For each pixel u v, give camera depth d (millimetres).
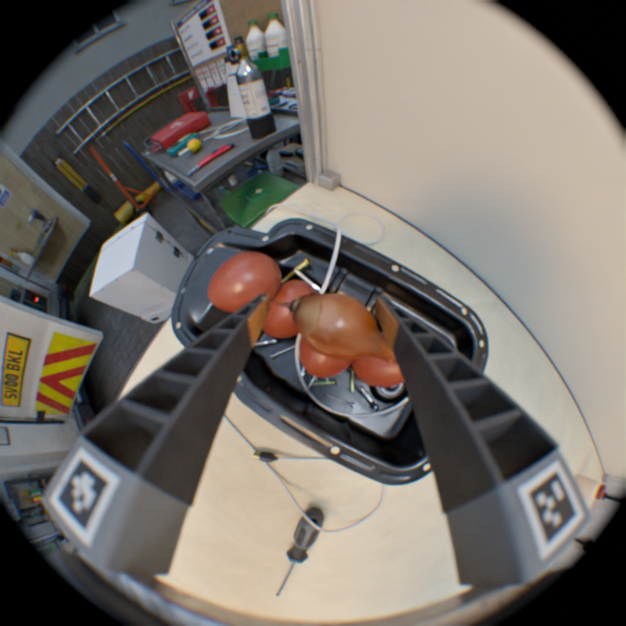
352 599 102
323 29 69
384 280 193
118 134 908
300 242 218
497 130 83
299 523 163
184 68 788
